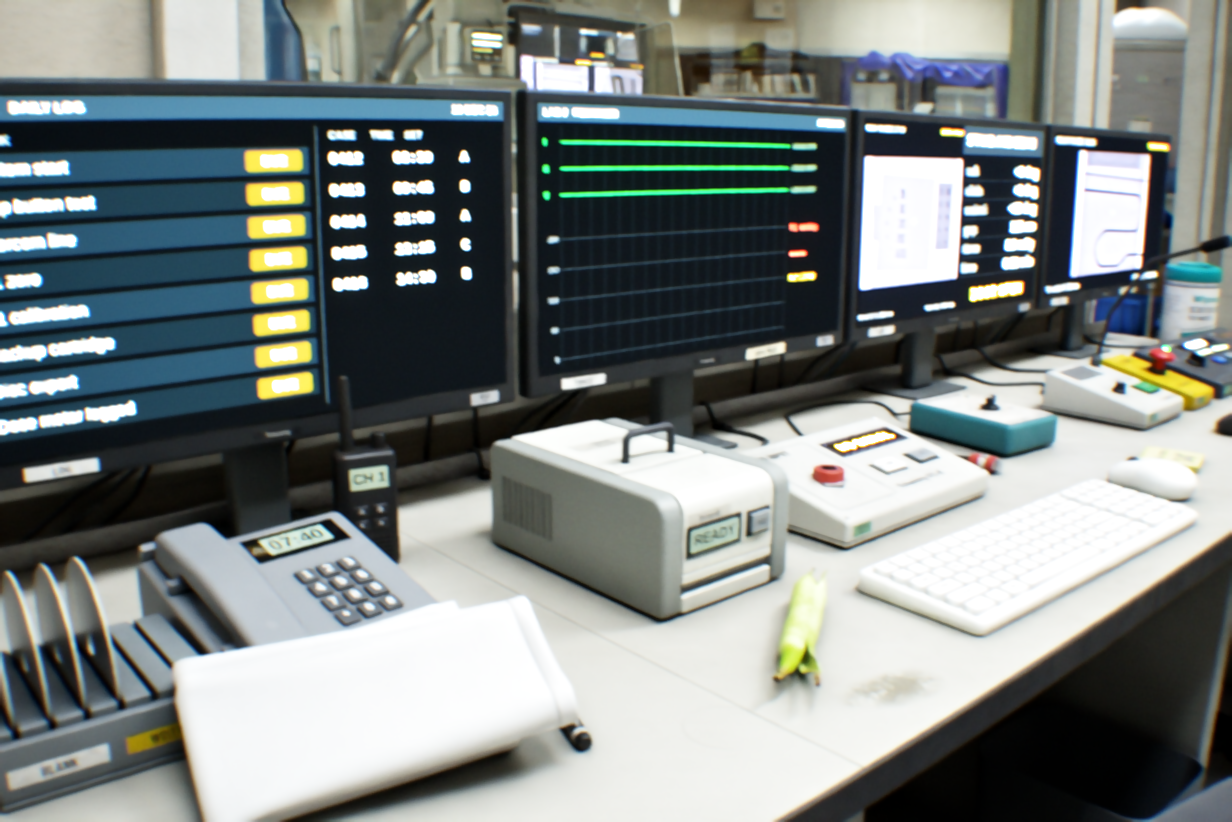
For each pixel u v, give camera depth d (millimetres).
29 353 838
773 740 710
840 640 861
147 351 902
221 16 1058
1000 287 1798
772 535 967
